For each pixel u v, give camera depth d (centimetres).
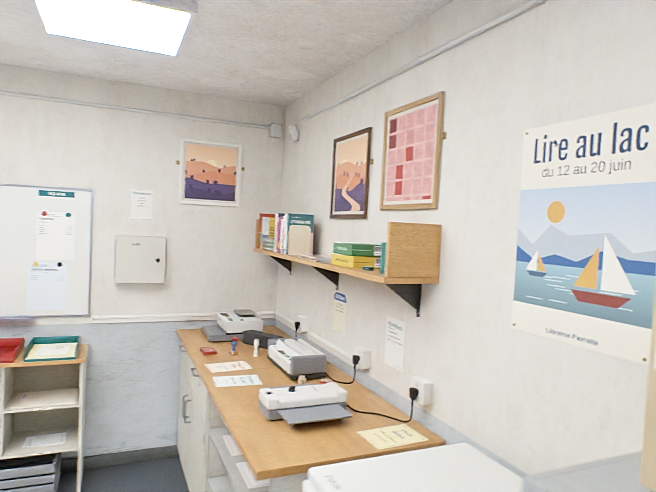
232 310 346.2
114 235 312.4
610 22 121.3
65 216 299.3
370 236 231.4
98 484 295.3
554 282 134.2
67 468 308.1
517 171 148.1
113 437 319.1
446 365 176.5
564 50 133.7
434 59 188.7
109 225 310.9
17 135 288.0
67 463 307.9
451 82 178.6
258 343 269.7
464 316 168.3
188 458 283.5
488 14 161.7
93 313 310.1
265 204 351.4
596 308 122.3
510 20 152.5
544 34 140.1
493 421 154.2
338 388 196.5
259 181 348.6
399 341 205.1
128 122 311.8
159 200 322.1
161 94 318.8
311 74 274.8
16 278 290.8
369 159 232.3
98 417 314.8
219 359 260.4
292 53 242.8
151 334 325.0
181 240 329.3
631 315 114.0
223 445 221.1
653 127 110.6
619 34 119.0
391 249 172.6
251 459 151.7
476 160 165.1
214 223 337.5
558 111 134.9
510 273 149.5
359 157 242.2
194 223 332.1
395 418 189.2
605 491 59.6
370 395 215.8
